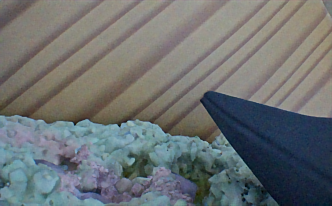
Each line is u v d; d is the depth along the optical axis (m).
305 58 0.111
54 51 0.080
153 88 0.091
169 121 0.094
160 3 0.089
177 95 0.094
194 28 0.094
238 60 0.101
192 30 0.094
